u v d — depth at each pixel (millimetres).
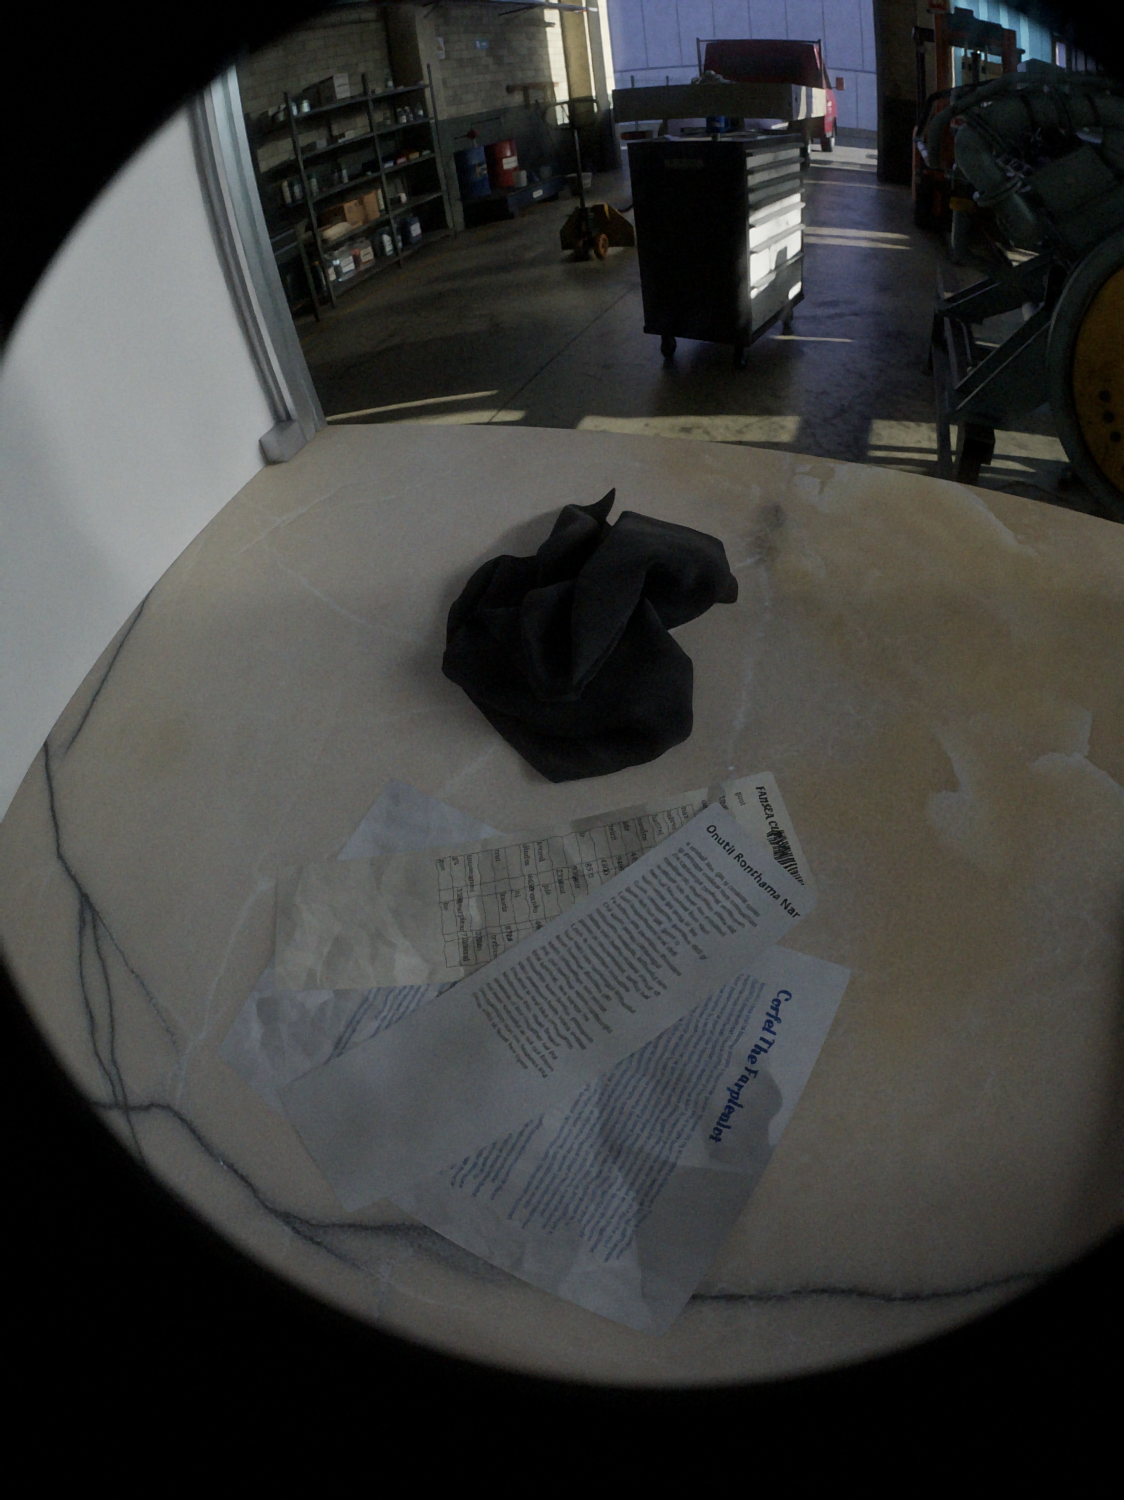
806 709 391
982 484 1965
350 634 461
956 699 386
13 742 368
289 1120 234
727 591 455
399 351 3117
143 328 428
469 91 4909
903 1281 173
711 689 406
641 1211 214
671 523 484
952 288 1948
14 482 331
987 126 799
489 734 395
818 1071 256
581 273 3699
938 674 400
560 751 379
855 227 4434
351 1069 259
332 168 3760
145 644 480
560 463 582
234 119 371
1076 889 296
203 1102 231
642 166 1969
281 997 283
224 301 518
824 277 3414
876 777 357
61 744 406
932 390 2401
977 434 1261
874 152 9869
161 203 373
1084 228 916
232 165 406
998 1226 183
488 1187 222
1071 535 481
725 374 2525
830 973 288
